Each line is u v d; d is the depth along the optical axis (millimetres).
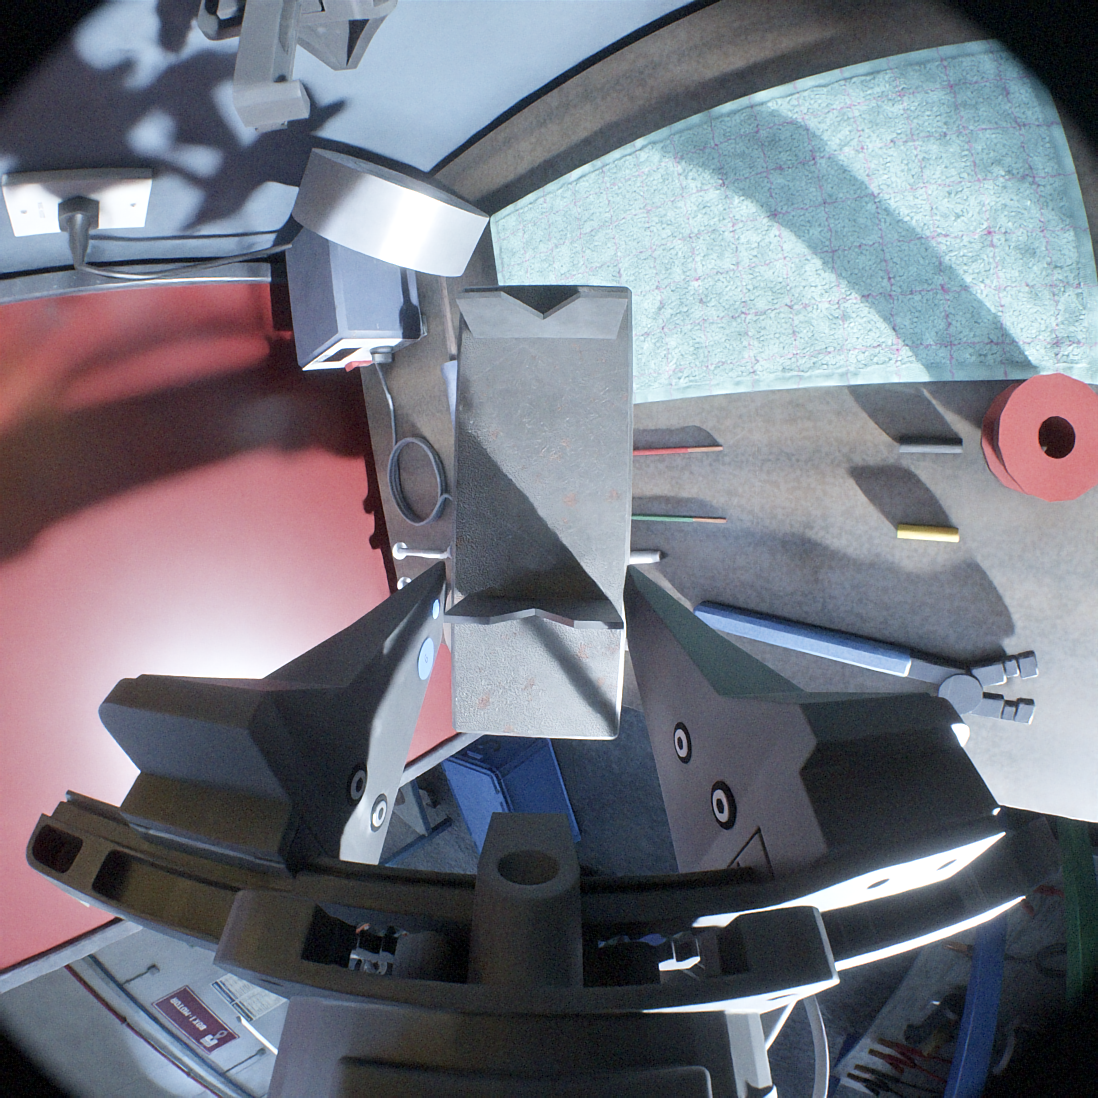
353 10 79
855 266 183
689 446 285
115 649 395
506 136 297
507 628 159
